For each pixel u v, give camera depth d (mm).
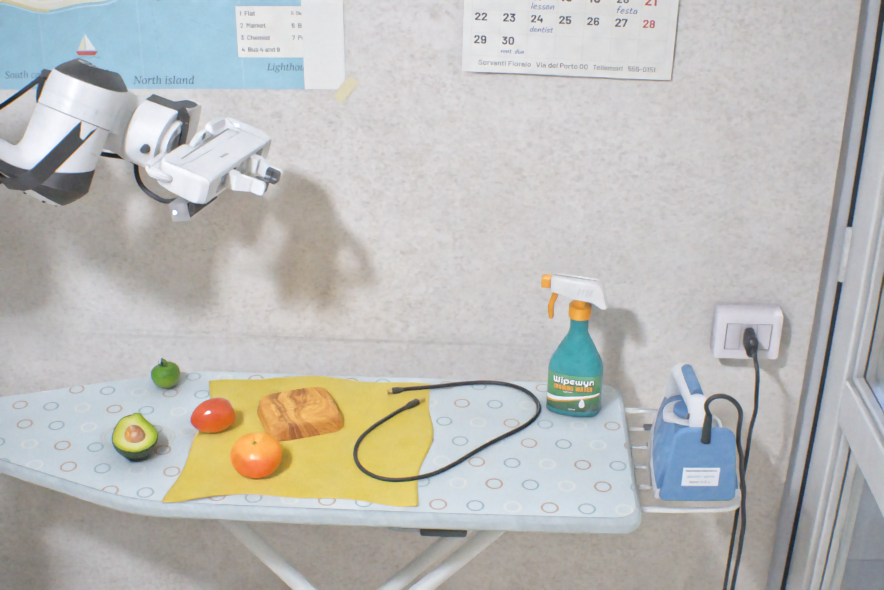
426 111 1845
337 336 2023
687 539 2186
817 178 1869
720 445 1672
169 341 2039
